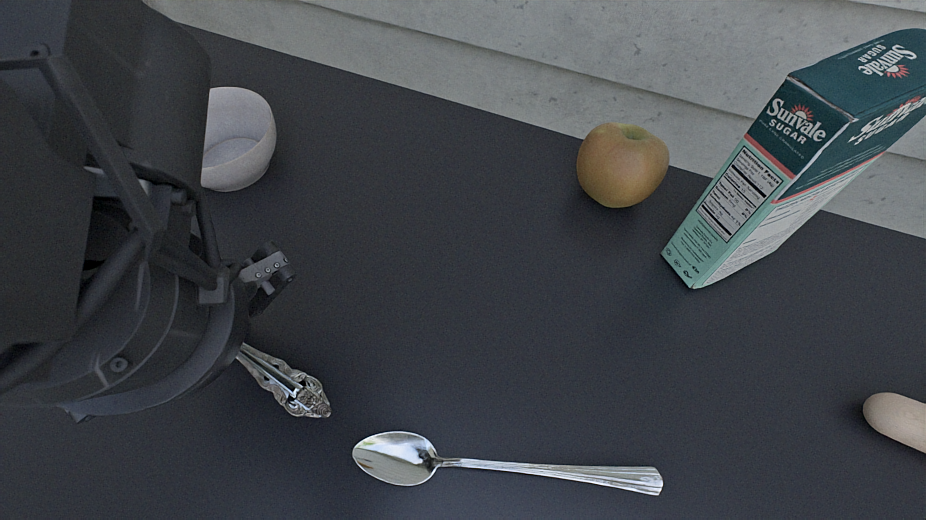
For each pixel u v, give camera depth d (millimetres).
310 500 288
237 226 401
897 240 387
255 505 287
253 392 325
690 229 339
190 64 154
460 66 824
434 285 369
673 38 634
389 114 475
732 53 617
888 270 372
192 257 136
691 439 305
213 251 173
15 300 83
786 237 354
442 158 441
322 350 341
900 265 374
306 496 289
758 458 299
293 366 334
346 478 295
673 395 321
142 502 289
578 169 392
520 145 450
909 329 345
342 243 391
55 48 110
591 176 376
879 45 244
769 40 590
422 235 394
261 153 394
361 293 366
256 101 427
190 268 136
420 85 889
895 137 273
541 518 282
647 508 284
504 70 794
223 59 527
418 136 457
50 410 319
